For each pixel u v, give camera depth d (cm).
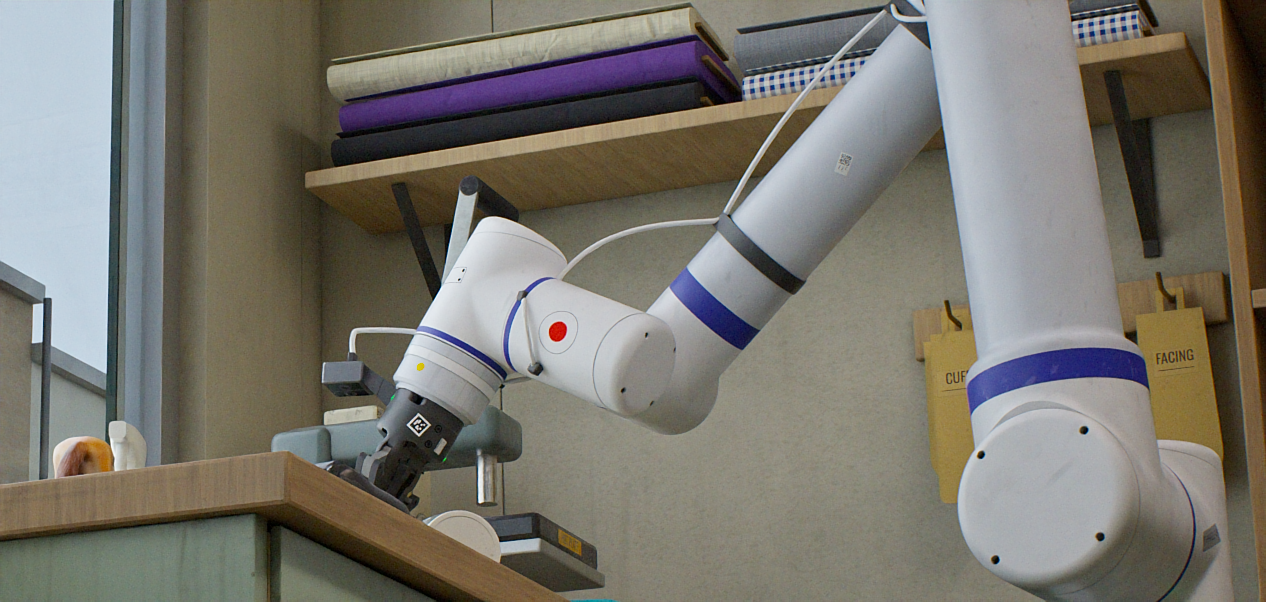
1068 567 249.4
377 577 226.1
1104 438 250.4
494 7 387.0
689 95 350.5
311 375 381.4
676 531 356.7
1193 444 268.7
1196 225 336.9
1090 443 250.8
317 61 395.8
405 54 369.7
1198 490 266.8
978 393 261.2
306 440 340.7
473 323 296.2
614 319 287.8
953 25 271.1
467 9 388.8
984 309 263.5
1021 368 257.3
